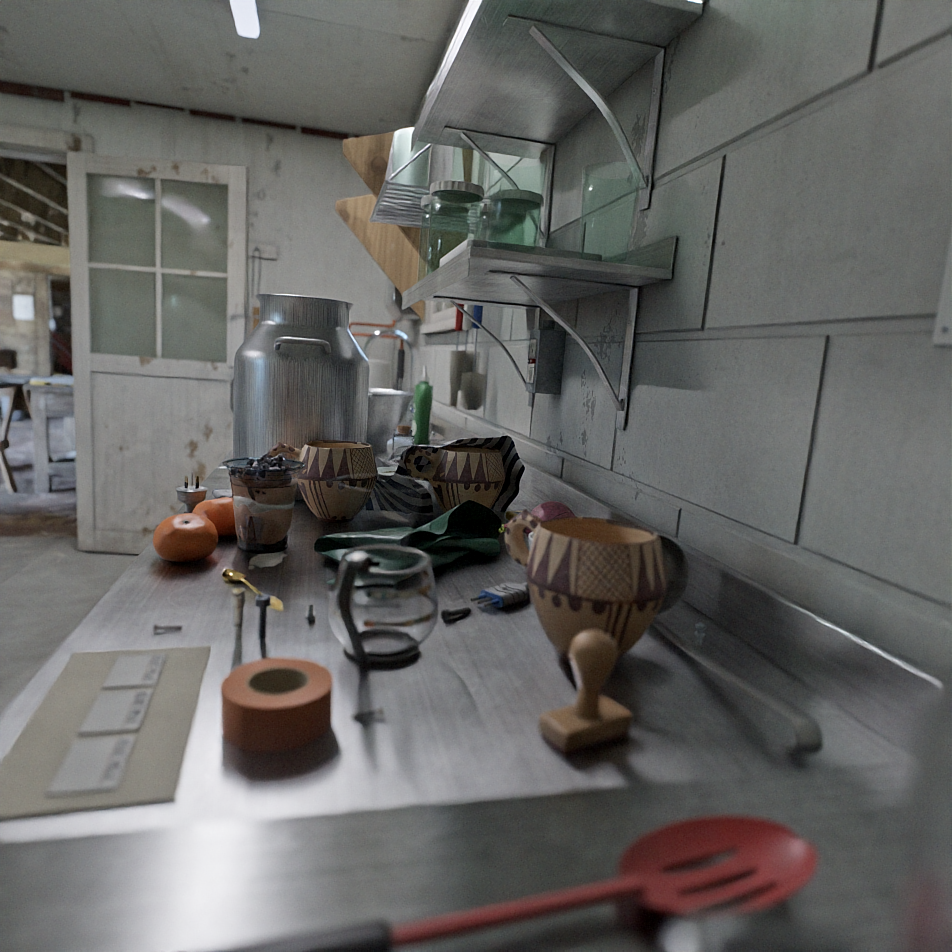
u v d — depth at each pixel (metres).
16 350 8.909
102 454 3.497
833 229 0.577
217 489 1.101
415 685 0.517
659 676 0.564
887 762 0.458
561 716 0.453
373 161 1.827
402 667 0.545
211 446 3.505
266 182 3.519
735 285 0.710
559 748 0.441
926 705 0.458
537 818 0.359
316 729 0.432
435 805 0.364
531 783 0.406
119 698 0.460
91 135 3.301
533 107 1.099
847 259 0.561
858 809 0.388
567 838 0.346
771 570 0.642
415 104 3.079
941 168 0.478
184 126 3.386
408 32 2.405
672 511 0.821
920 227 0.493
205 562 0.771
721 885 0.321
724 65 0.742
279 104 3.207
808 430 0.599
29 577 3.167
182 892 0.294
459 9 2.222
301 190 3.565
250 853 0.319
